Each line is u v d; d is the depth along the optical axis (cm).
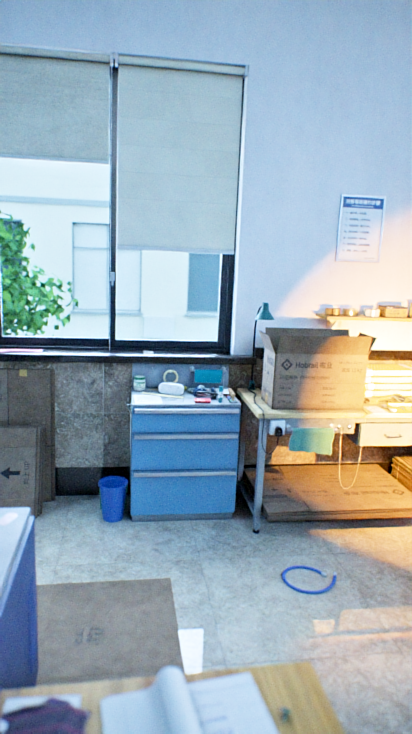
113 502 333.9
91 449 368.1
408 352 385.7
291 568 293.7
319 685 130.3
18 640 162.6
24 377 348.4
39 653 224.2
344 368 322.2
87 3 312.7
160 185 343.3
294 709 123.0
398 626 251.2
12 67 317.5
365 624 251.7
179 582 278.5
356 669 223.3
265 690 128.1
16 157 326.9
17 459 340.8
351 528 343.0
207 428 330.1
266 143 343.9
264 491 345.8
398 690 213.0
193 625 246.3
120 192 340.7
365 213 362.1
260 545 318.1
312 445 317.6
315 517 322.5
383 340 384.2
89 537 318.9
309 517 321.8
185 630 242.7
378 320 357.0
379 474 379.8
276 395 319.6
